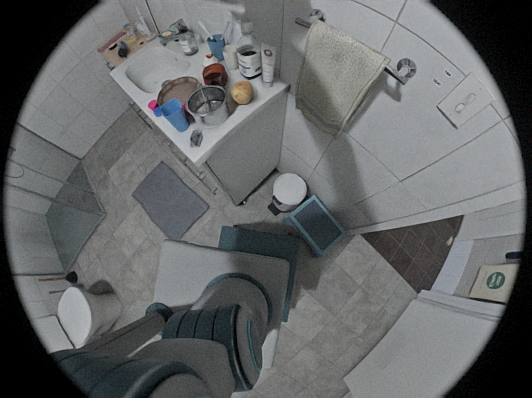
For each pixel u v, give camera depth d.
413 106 0.331
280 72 0.578
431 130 0.334
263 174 1.181
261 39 0.492
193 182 1.412
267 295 0.382
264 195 1.377
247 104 0.567
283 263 0.400
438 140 0.335
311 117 0.537
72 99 1.030
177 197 1.378
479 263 0.831
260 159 0.945
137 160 1.477
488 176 0.257
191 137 0.536
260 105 0.567
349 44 0.271
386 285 1.199
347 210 1.041
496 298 0.514
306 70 0.405
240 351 0.162
